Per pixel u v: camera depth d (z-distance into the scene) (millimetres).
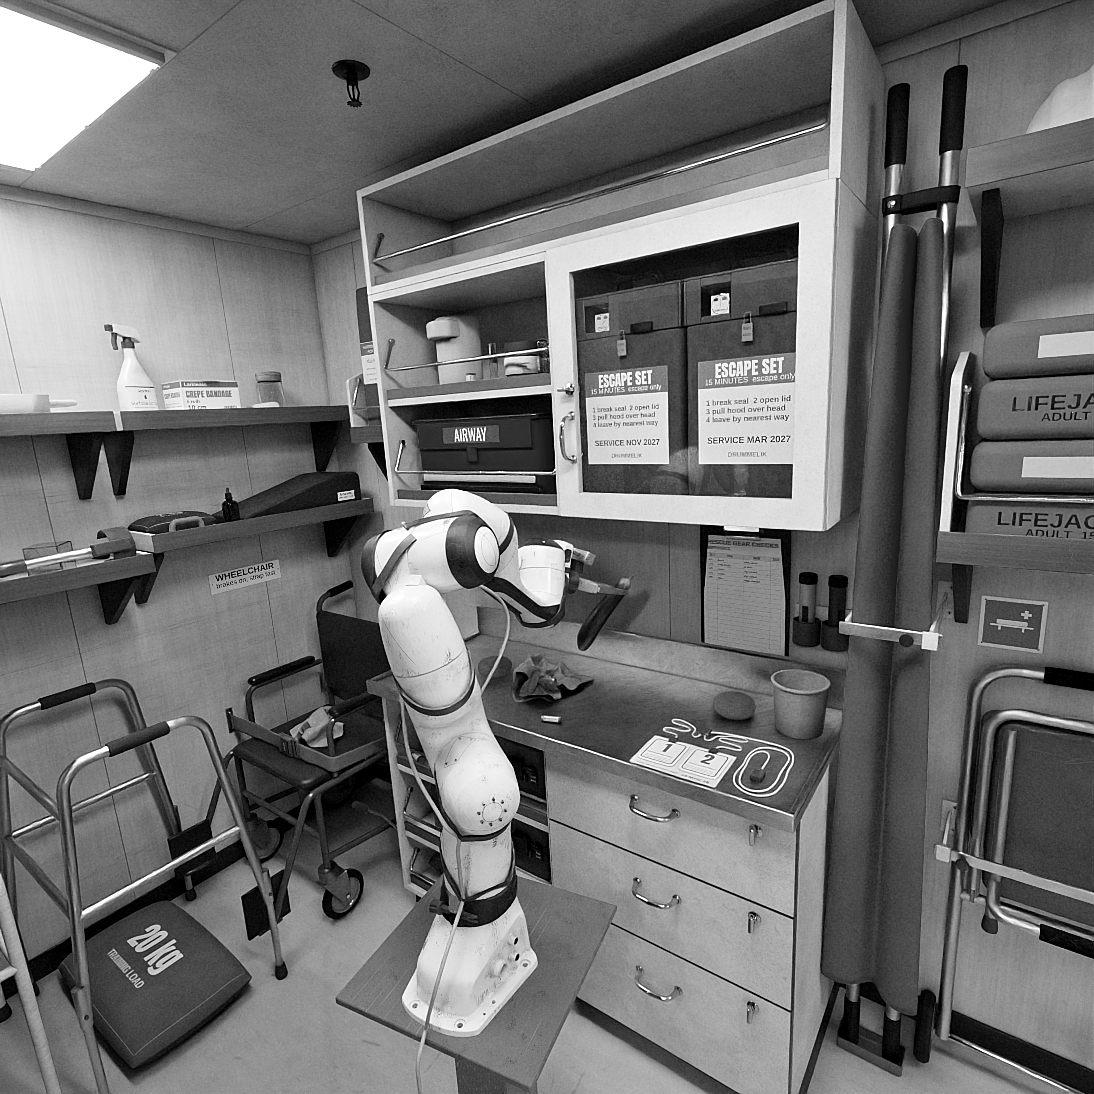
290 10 1030
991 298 1140
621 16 1096
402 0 1022
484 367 1964
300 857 2319
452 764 906
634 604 1833
